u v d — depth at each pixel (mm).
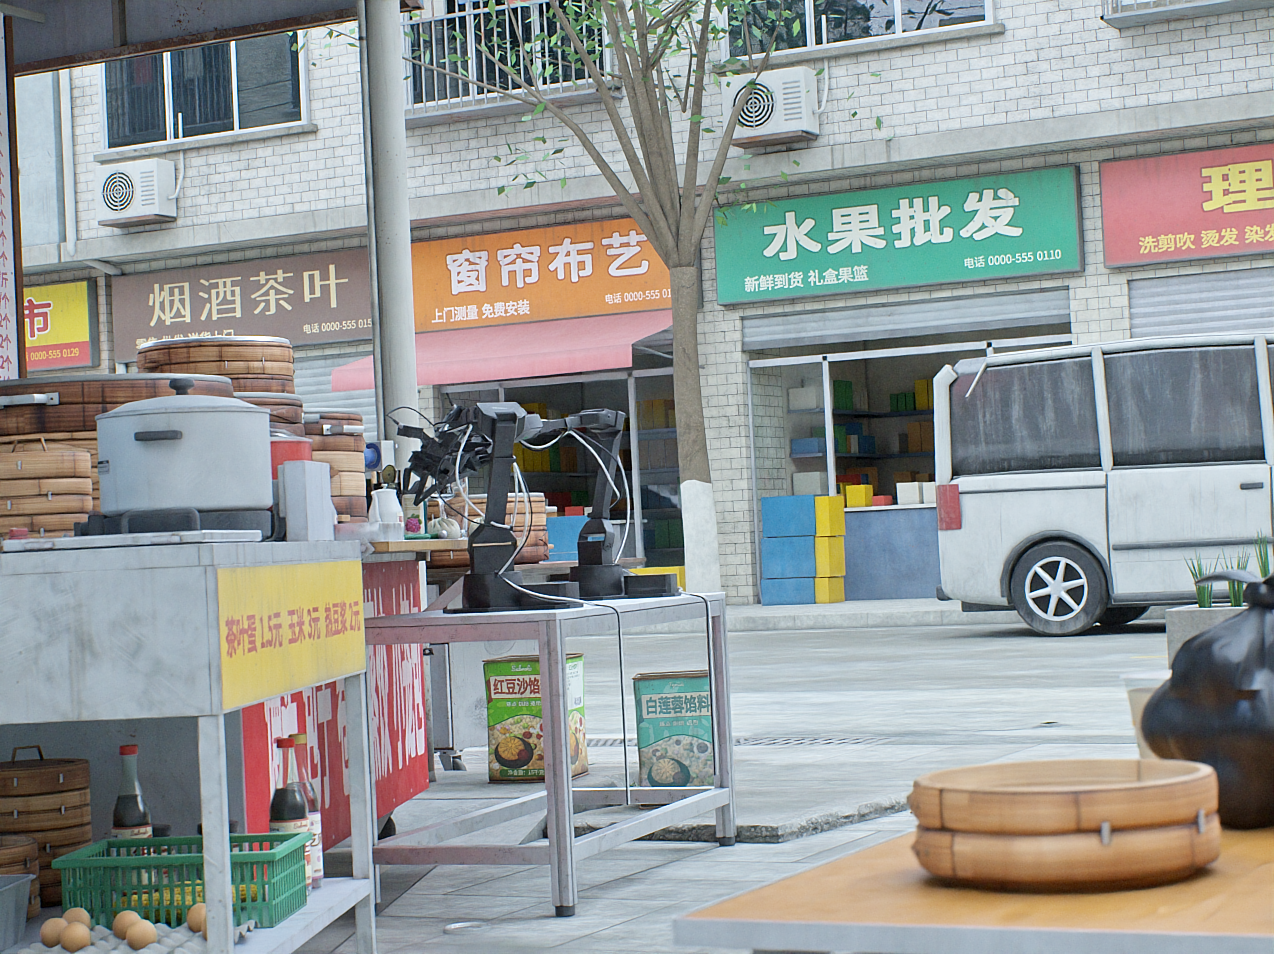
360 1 6905
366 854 4304
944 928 1484
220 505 3753
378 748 5635
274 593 3673
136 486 3742
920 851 1660
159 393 4530
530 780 6720
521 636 4898
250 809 4422
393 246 6895
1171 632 8352
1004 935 1467
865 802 6259
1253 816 1858
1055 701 10012
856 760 7872
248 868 3790
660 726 6333
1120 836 1586
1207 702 1871
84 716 3345
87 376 4484
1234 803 1856
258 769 4496
